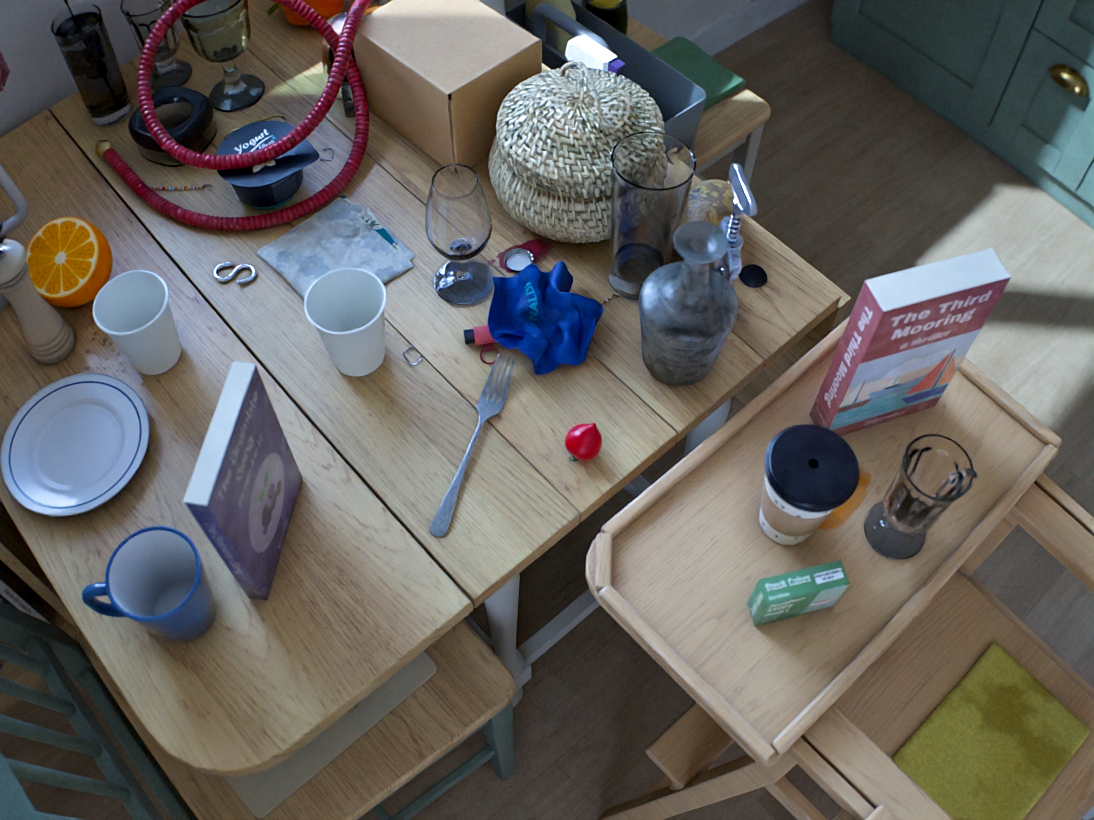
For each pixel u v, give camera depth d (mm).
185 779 1113
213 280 1102
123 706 1154
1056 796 999
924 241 2113
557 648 1665
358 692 877
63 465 976
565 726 1600
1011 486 983
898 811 837
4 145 1220
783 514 887
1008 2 1938
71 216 1044
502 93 1135
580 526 1776
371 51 1135
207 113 1176
